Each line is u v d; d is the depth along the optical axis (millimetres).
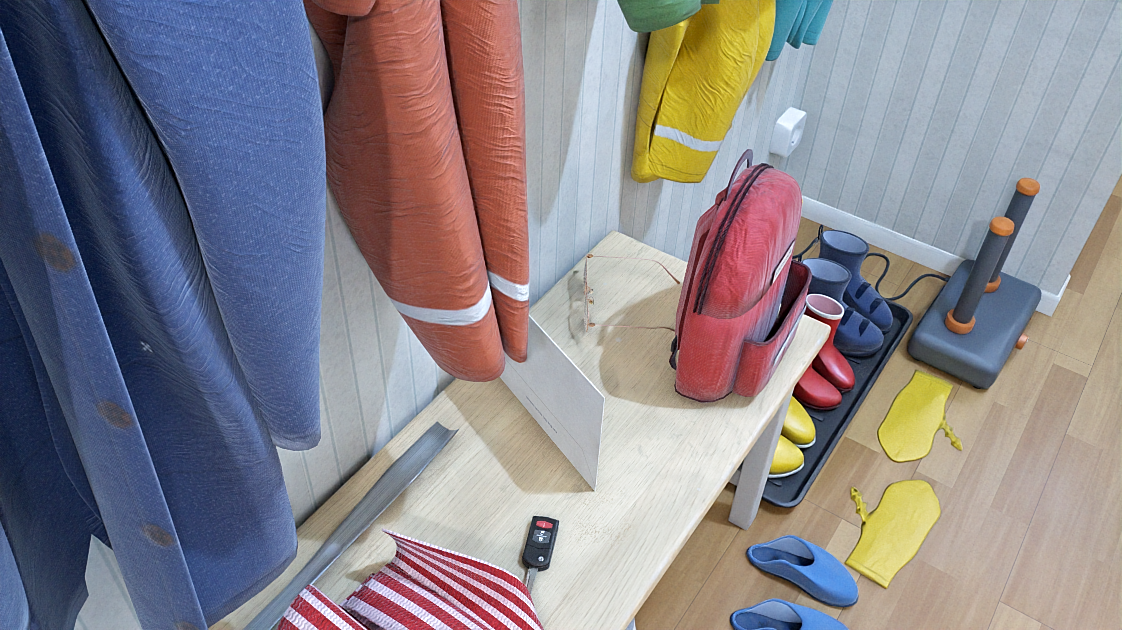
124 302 634
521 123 807
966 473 1724
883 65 1932
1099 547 1622
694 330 1132
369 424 1141
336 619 893
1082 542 1628
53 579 790
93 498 708
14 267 513
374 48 720
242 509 803
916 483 1700
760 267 1088
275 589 1020
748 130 1868
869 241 2176
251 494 790
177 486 764
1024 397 1860
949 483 1707
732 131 1792
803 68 2000
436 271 844
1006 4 1736
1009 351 1857
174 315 596
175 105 515
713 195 1855
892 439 1769
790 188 1111
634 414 1208
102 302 636
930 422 1802
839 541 1614
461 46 761
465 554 1057
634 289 1374
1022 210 1826
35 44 509
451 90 801
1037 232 1946
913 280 2094
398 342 1119
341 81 764
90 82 493
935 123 1939
